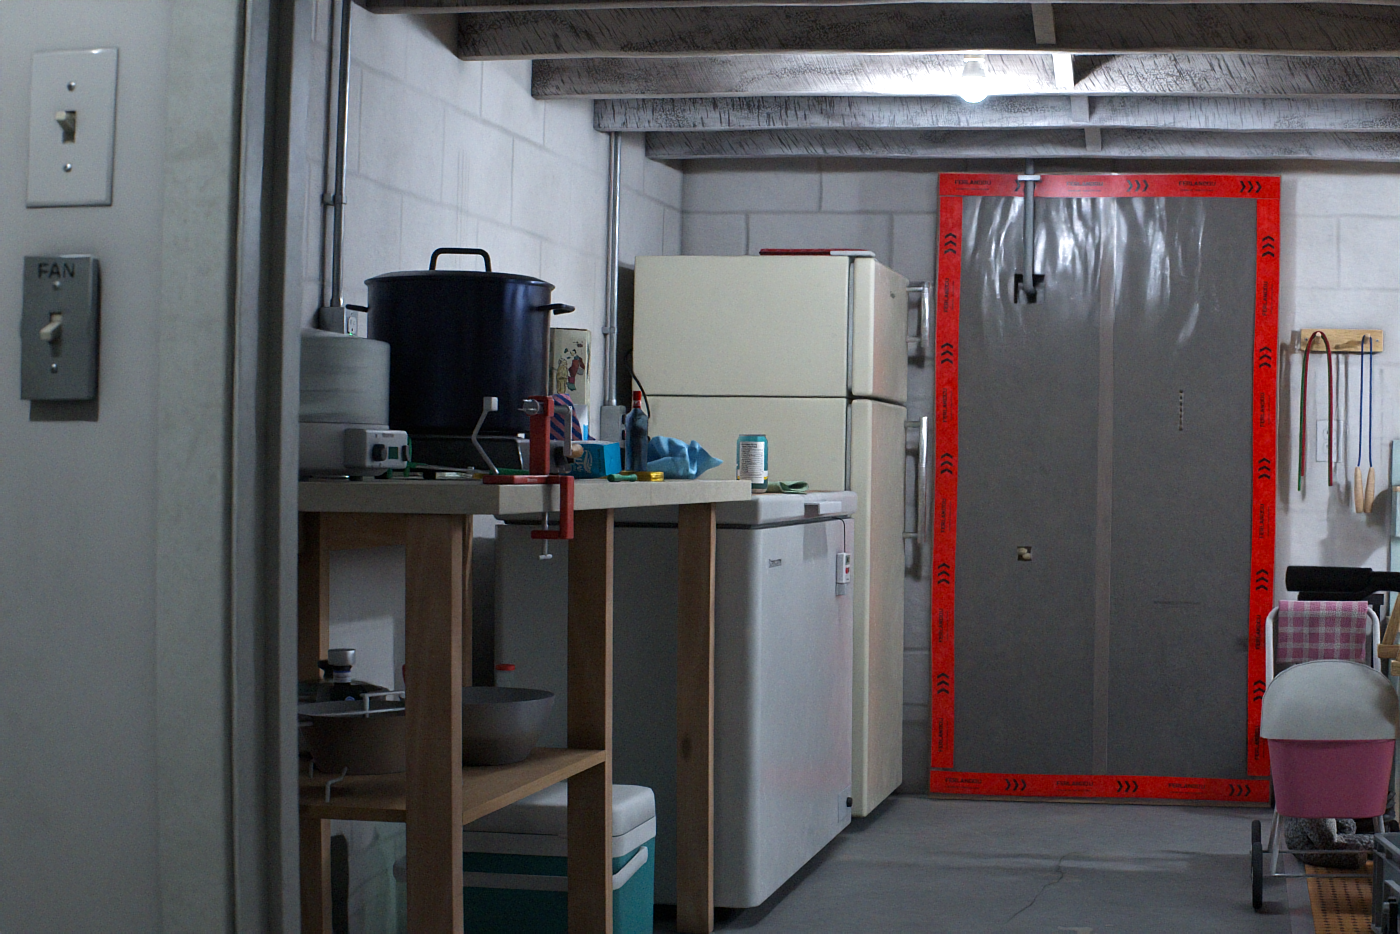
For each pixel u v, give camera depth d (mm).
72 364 1425
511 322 3188
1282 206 5695
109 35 1432
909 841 5049
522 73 4461
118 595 1439
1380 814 4270
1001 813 5489
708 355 5143
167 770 1425
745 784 4039
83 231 1436
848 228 5782
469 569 4024
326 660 3185
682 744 3981
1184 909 4310
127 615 1439
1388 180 5673
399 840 3865
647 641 4047
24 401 1442
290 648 1494
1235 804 5643
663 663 4045
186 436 1419
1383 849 4047
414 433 3198
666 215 5657
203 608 1422
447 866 2640
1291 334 5701
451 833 2639
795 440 5131
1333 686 4253
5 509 1445
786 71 4480
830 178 5783
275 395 1473
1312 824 4744
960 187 5658
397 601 3850
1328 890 4495
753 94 4503
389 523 3688
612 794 3546
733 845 4042
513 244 4445
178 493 1420
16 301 1441
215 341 1419
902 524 5626
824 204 5785
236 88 1419
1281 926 4156
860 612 5128
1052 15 3903
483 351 3159
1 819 1450
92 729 1443
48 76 1432
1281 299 5701
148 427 1435
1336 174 5683
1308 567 2326
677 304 5146
